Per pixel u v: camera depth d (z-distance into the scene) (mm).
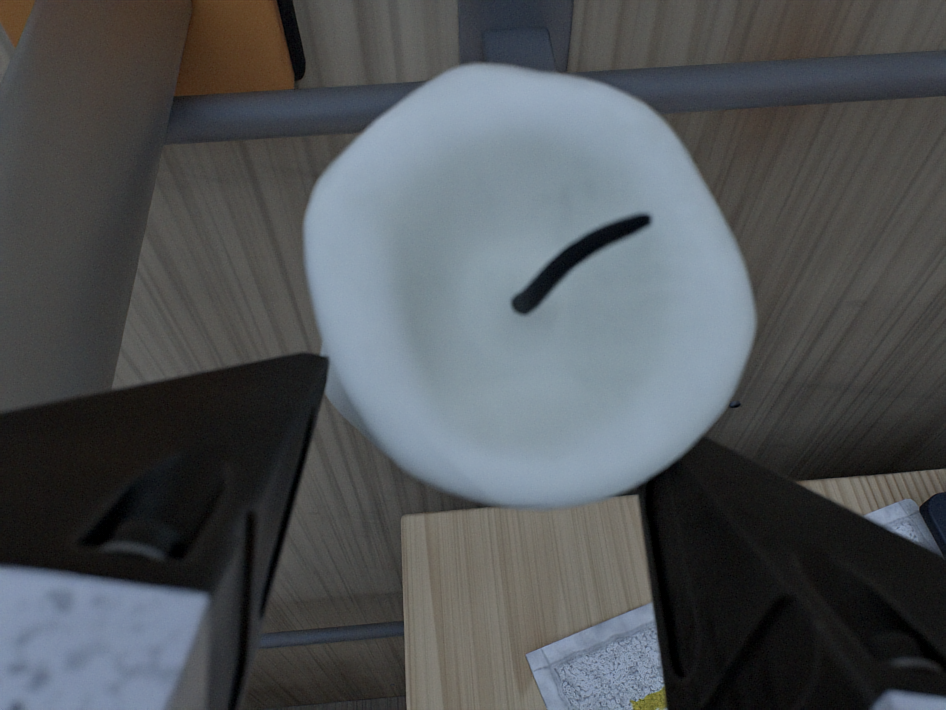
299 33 265
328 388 167
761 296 424
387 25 270
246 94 233
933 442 605
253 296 386
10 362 136
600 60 290
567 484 74
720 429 554
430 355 78
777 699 70
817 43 292
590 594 430
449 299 81
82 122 171
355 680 1128
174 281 372
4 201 153
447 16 270
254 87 261
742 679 77
